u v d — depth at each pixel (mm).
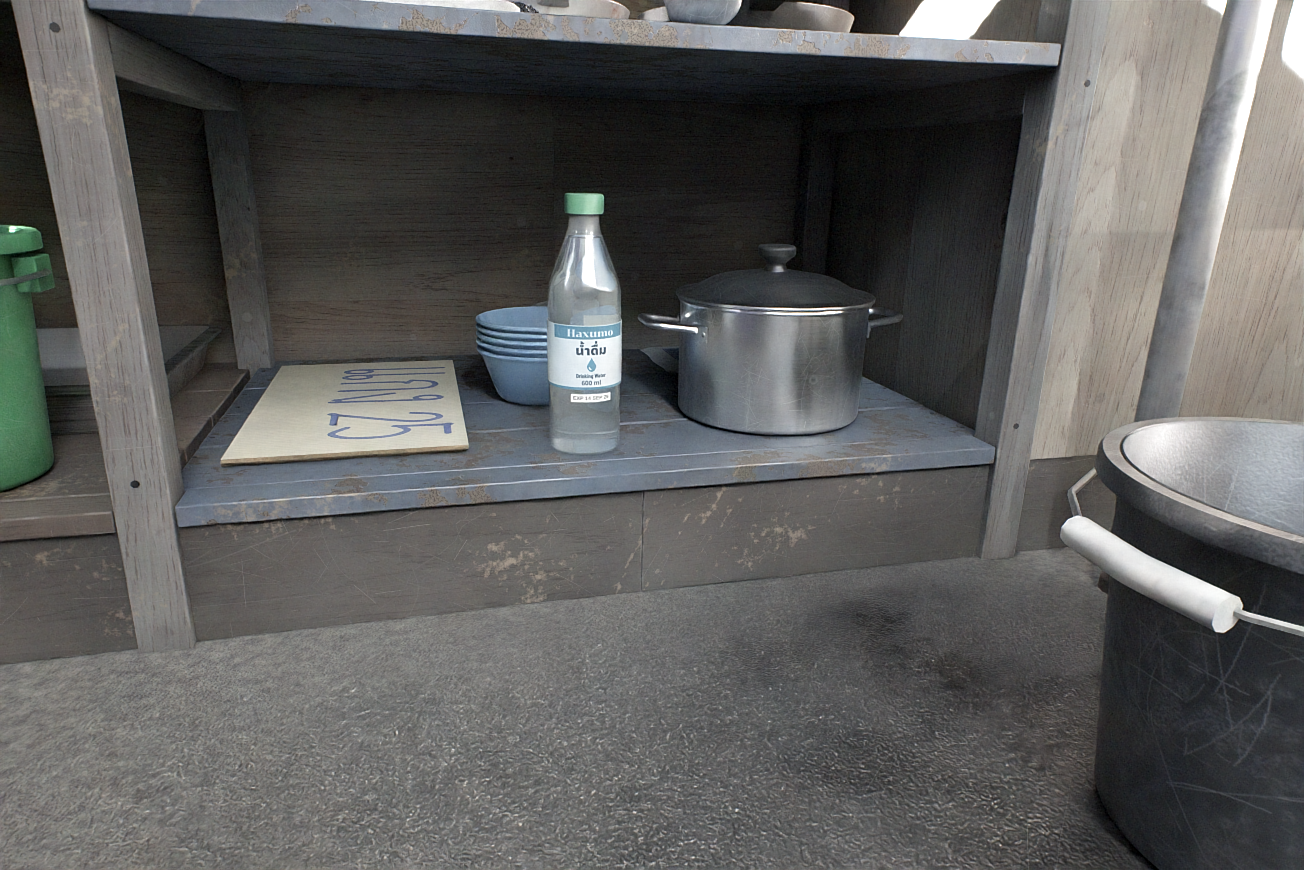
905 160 1004
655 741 566
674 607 738
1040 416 812
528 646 674
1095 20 698
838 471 768
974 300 893
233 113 964
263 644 672
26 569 625
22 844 478
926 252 972
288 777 529
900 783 534
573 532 727
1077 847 488
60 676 628
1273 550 370
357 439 762
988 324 874
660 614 726
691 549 762
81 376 973
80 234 562
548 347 742
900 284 1029
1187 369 712
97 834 485
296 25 563
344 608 695
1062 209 743
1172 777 449
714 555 770
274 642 674
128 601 650
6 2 520
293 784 523
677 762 547
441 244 1098
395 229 1078
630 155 1125
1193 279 686
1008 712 606
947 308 940
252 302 1027
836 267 1184
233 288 1017
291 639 679
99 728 573
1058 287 766
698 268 1195
